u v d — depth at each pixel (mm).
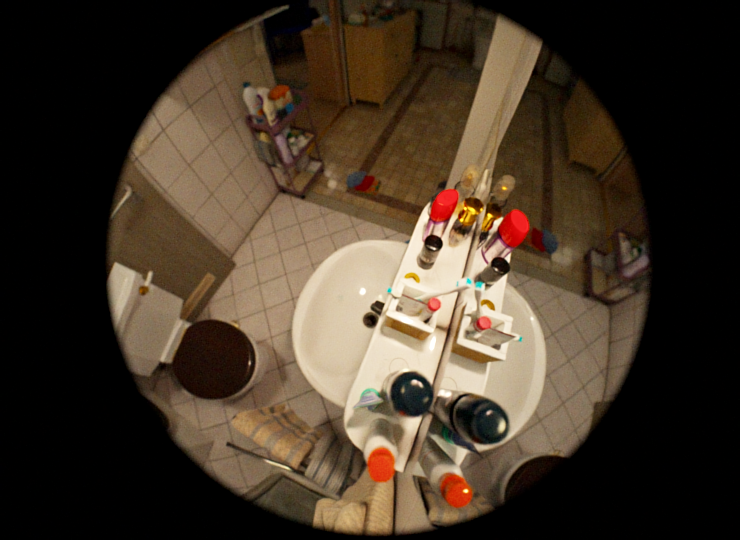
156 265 1172
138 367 923
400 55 2478
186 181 1253
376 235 1916
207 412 1332
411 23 2296
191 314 1532
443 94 2880
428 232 518
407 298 358
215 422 1308
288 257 1826
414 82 3013
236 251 1850
